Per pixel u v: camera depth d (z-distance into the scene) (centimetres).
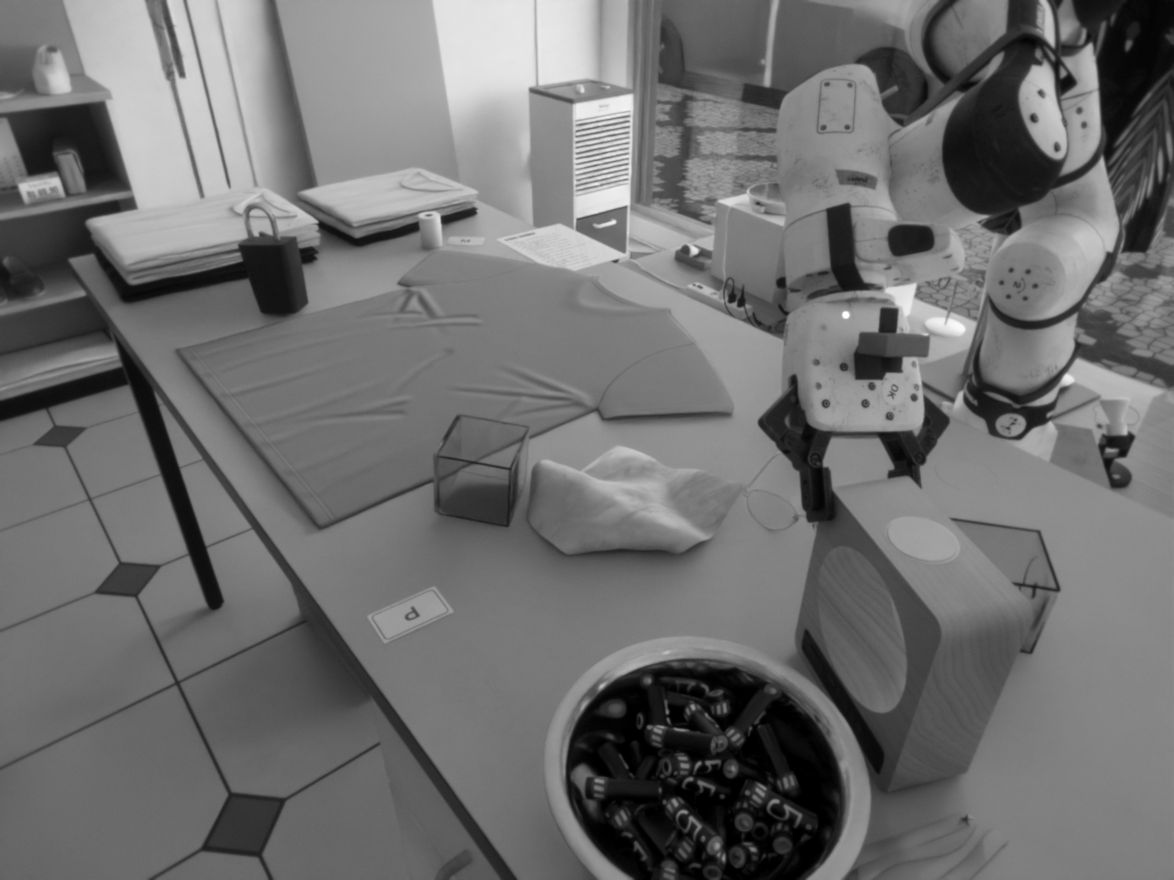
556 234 155.6
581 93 320.4
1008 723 64.2
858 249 60.6
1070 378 234.6
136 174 276.1
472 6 324.9
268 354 113.9
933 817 57.6
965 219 65.4
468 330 120.4
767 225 275.2
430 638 71.2
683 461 93.6
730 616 73.5
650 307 127.5
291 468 91.2
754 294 290.8
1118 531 83.6
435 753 61.7
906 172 65.2
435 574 77.9
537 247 149.8
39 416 259.0
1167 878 54.1
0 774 154.0
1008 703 65.7
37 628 184.6
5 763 156.0
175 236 134.4
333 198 157.3
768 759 55.9
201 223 140.3
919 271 62.3
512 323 122.5
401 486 89.0
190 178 287.2
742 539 82.3
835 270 60.5
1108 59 178.8
